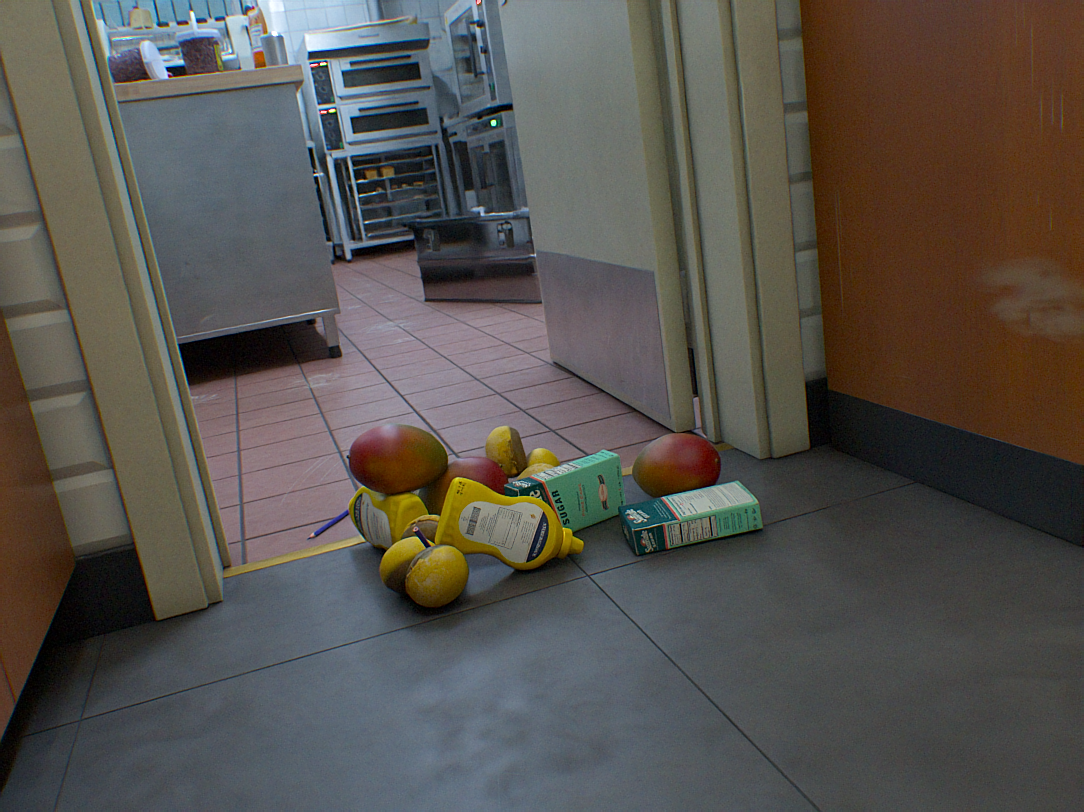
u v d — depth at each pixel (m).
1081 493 1.050
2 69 1.075
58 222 1.109
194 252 2.817
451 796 0.801
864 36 1.225
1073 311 1.007
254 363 3.158
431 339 3.104
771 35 1.351
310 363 2.996
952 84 1.100
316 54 6.697
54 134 1.090
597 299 1.964
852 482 1.355
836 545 1.163
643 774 0.792
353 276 5.823
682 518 1.214
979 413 1.174
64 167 1.099
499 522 1.190
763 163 1.387
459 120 6.495
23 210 1.107
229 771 0.884
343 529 1.476
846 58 1.268
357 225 7.642
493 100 4.989
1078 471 1.047
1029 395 1.091
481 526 1.184
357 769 0.858
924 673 0.874
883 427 1.366
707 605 1.062
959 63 1.083
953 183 1.132
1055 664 0.858
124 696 1.055
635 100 1.547
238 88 2.751
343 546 1.400
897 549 1.129
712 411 1.606
